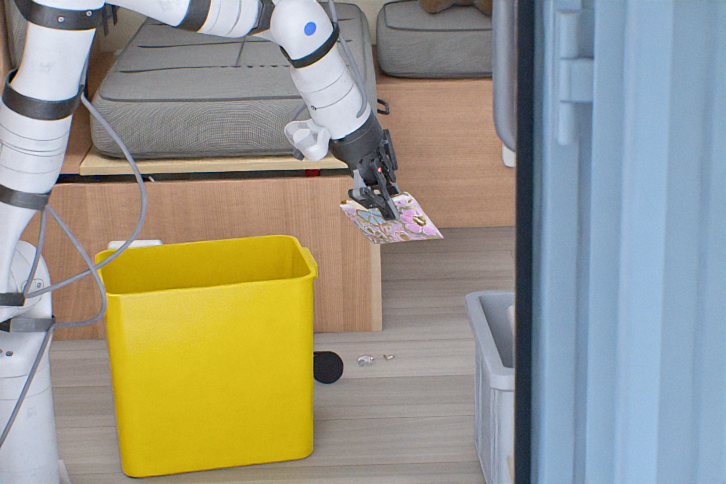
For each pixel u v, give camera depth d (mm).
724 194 1121
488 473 2057
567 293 1249
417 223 2146
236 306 2058
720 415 1174
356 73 2012
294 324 2085
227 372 2087
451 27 3078
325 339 2589
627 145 1135
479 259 2967
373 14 3453
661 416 1183
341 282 2590
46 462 2035
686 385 1173
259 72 2657
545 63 1208
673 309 1155
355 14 3256
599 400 1223
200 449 2115
